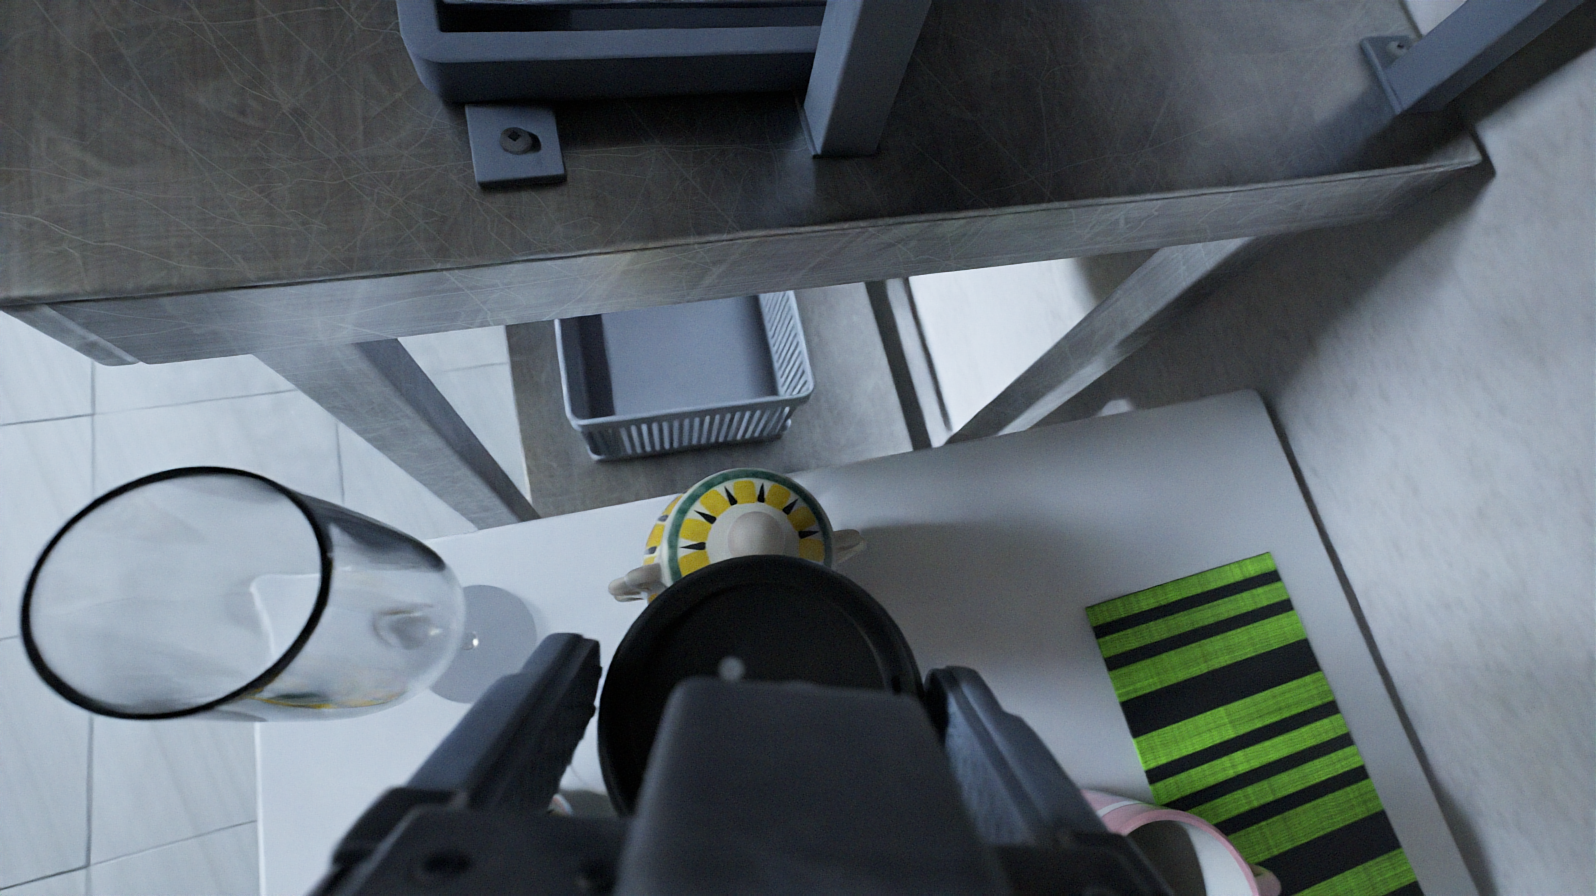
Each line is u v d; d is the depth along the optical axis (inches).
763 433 37.05
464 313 10.15
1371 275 16.26
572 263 9.63
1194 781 15.42
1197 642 16.39
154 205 8.49
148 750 35.83
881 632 5.11
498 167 9.33
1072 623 16.02
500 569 14.00
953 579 15.77
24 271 8.01
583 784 13.20
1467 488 15.21
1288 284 18.22
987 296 32.56
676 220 9.80
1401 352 15.95
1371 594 17.61
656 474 36.81
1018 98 11.70
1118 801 12.37
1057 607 16.06
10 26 8.77
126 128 8.69
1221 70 12.84
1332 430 17.79
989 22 12.07
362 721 12.81
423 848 2.54
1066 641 15.87
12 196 8.21
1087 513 16.89
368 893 2.32
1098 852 2.98
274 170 8.90
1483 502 14.98
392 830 2.95
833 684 5.06
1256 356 19.49
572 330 36.21
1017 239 11.99
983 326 33.40
